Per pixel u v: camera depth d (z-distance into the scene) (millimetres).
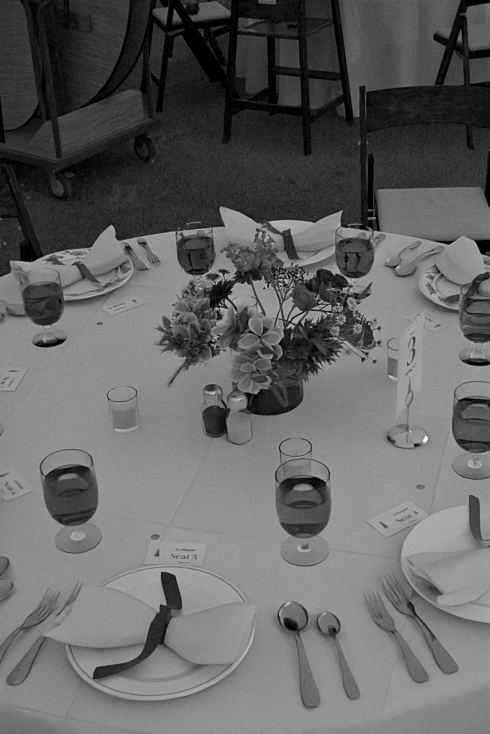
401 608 1492
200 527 1670
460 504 1685
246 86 6087
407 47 5488
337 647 1421
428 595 1469
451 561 1495
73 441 1887
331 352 1809
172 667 1415
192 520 1686
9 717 1393
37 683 1412
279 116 5723
